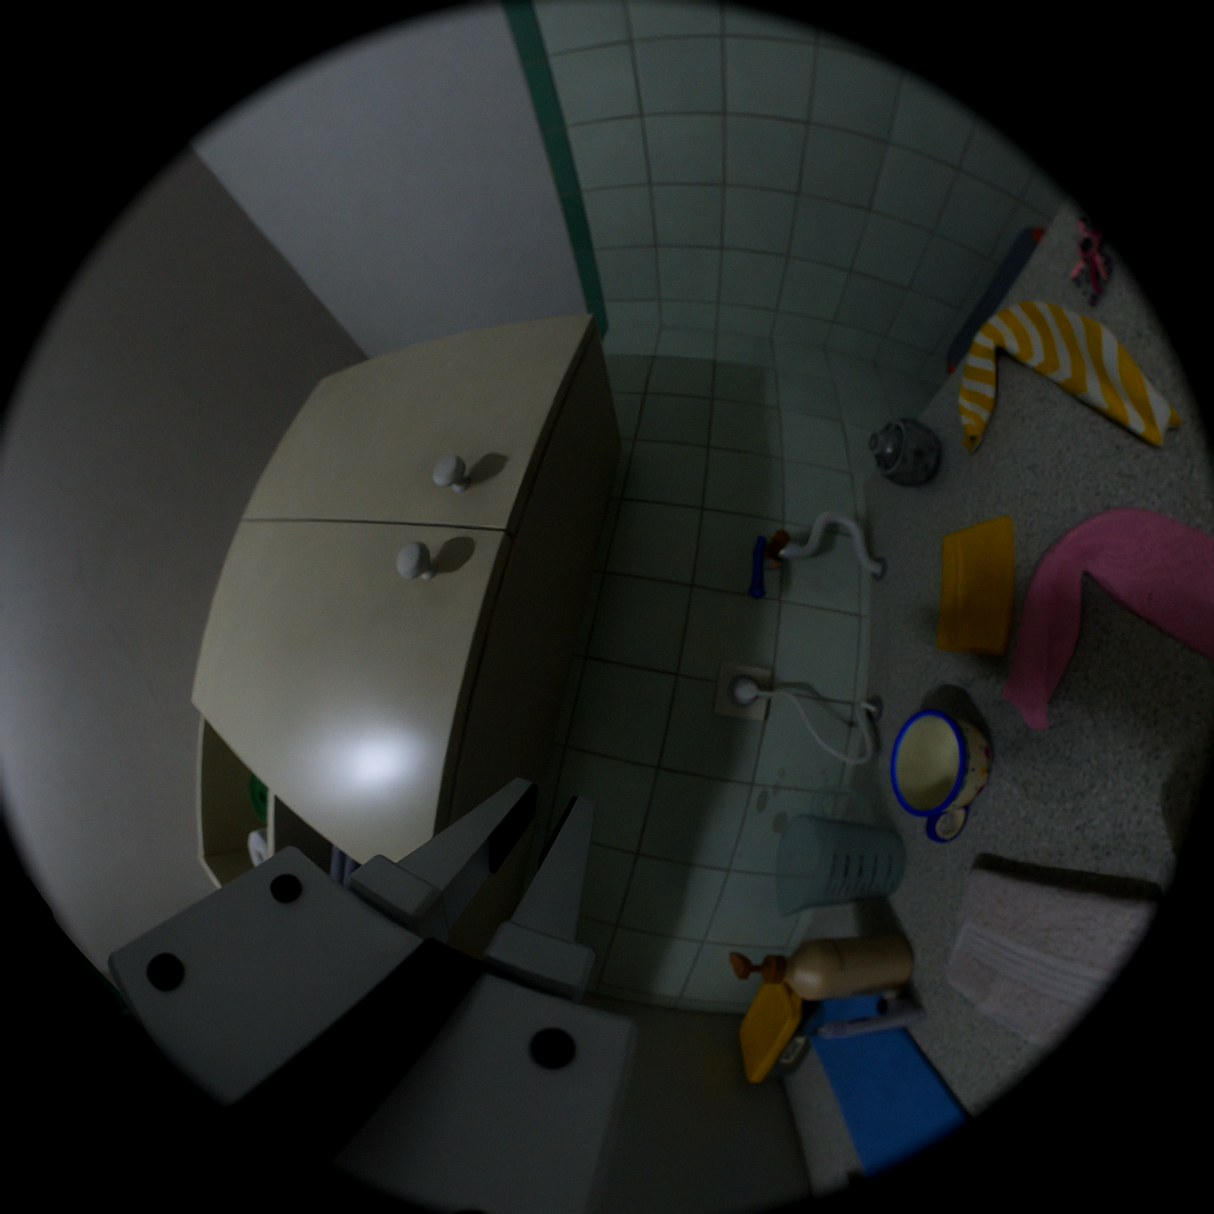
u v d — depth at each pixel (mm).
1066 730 108
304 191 253
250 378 536
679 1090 181
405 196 358
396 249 504
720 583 535
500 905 369
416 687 256
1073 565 110
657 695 510
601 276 604
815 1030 126
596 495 518
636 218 438
